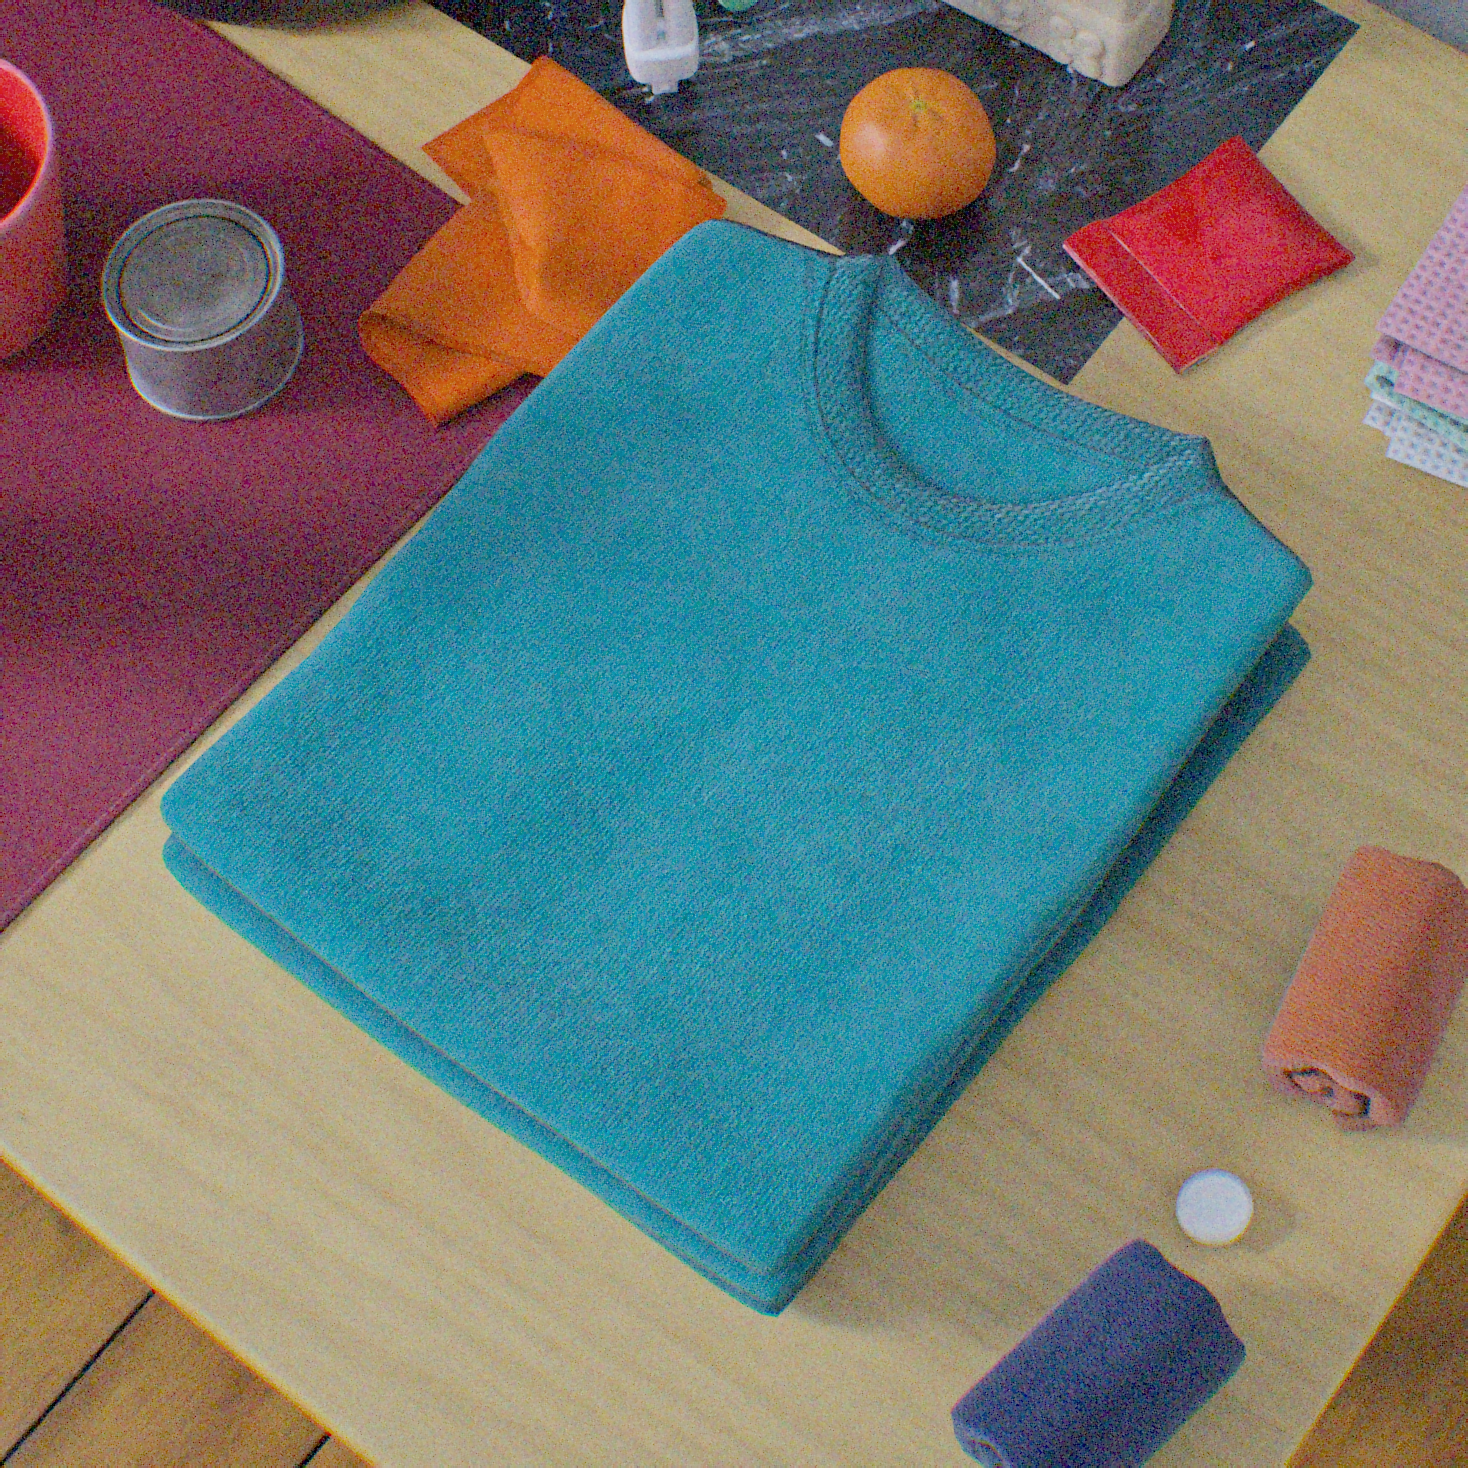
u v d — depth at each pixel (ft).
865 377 3.496
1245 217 3.799
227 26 4.051
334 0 3.956
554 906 3.070
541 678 3.222
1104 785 3.131
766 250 3.592
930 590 3.291
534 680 3.220
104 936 3.222
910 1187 3.059
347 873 3.061
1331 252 3.794
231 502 3.570
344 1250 3.004
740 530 3.341
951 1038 2.956
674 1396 2.913
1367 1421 5.292
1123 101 3.973
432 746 3.171
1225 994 3.196
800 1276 2.866
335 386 3.676
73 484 3.583
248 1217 3.024
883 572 3.304
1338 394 3.687
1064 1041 3.163
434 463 3.608
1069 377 3.699
